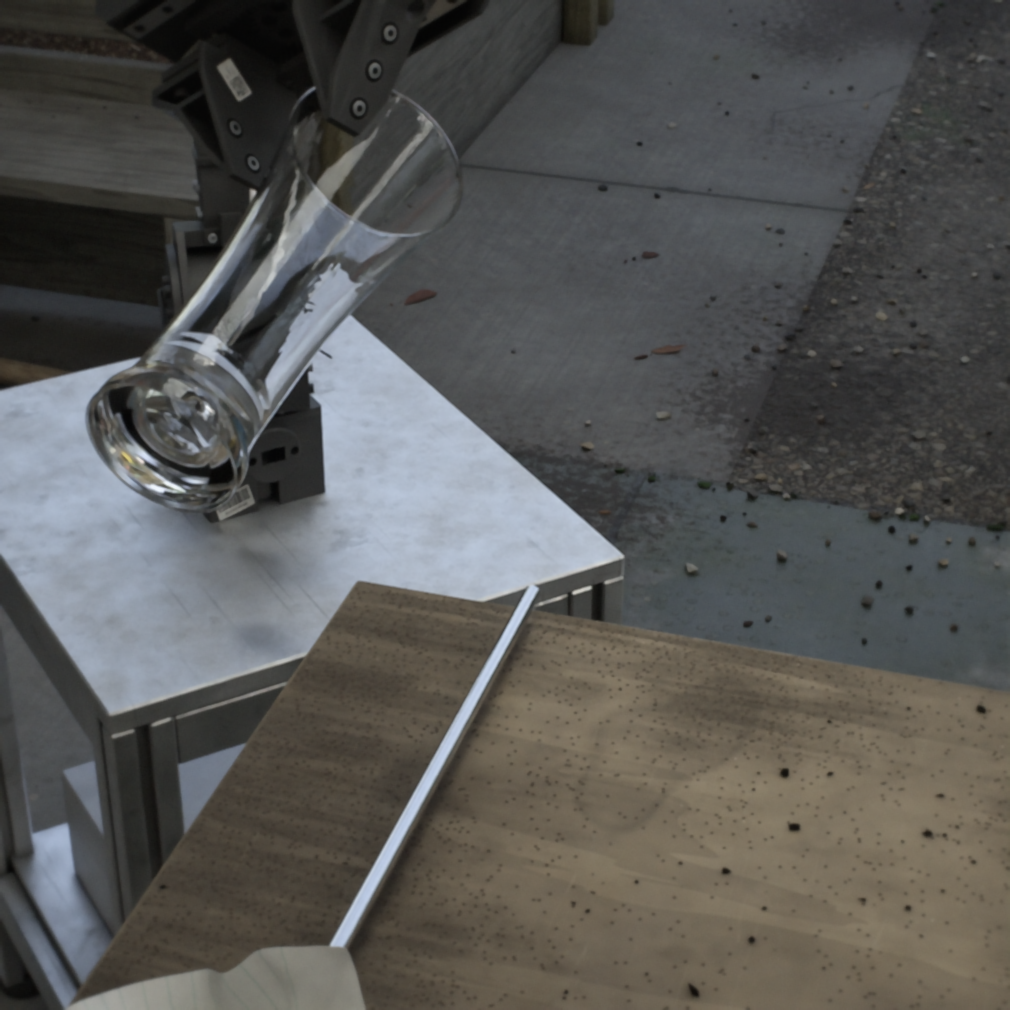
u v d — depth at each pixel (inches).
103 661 51.15
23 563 54.82
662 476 101.16
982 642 89.53
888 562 94.78
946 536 96.62
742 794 35.28
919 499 99.36
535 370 110.31
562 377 109.65
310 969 28.95
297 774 35.73
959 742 36.47
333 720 36.99
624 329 114.30
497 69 139.35
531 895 33.19
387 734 36.66
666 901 33.07
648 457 102.69
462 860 33.89
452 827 34.57
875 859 33.90
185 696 50.22
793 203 128.60
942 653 88.86
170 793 51.31
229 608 53.07
